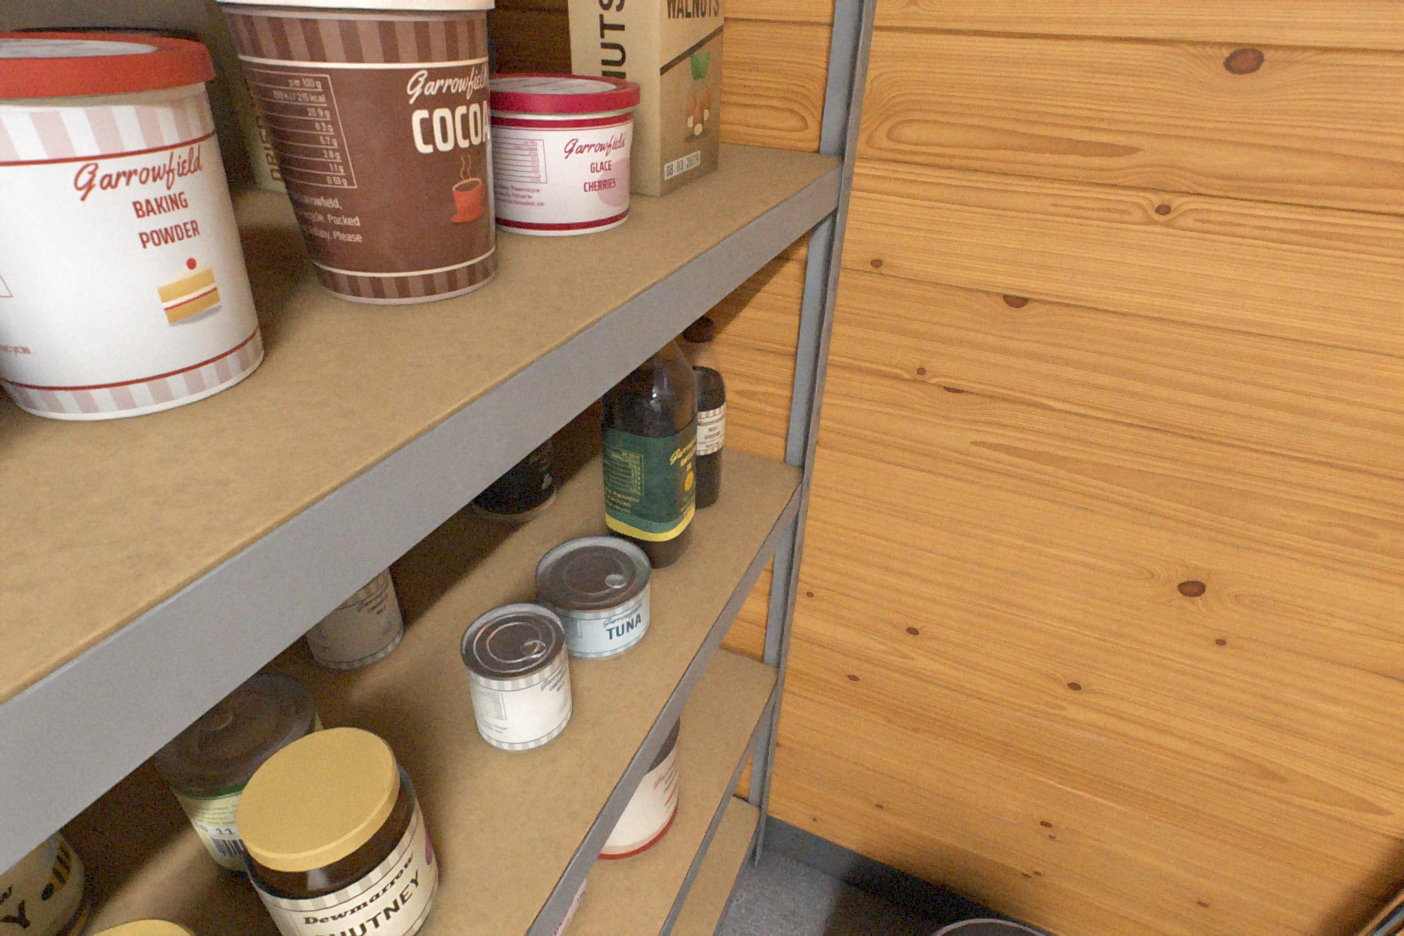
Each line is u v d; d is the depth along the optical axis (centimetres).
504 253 42.8
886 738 112.2
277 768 40.3
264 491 22.5
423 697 60.5
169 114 23.0
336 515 23.0
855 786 120.8
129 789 53.0
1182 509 77.3
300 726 46.5
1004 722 101.3
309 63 29.0
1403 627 74.3
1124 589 84.4
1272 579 77.1
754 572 77.5
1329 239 61.5
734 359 90.1
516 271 40.2
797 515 95.9
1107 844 104.7
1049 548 85.6
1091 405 75.8
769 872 135.8
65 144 21.1
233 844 45.7
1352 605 75.2
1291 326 65.5
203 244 25.2
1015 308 74.1
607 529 79.9
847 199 73.0
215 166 25.6
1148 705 90.7
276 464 23.7
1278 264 63.7
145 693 18.7
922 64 67.0
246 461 23.8
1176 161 63.0
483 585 71.9
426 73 30.5
